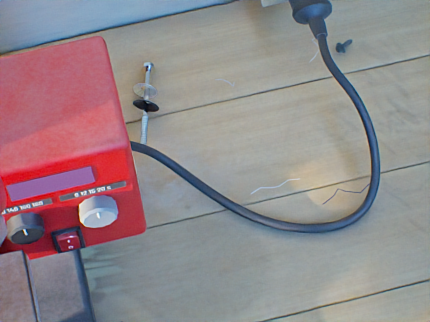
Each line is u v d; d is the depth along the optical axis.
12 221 0.873
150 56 1.084
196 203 1.008
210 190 0.997
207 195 0.999
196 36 1.093
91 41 0.879
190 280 0.973
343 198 1.005
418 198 1.002
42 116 0.848
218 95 1.061
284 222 0.987
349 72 1.069
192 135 1.041
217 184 1.016
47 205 0.875
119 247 0.990
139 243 0.991
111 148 0.835
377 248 0.980
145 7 1.102
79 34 1.112
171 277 0.975
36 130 0.842
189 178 0.999
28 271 0.870
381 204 1.000
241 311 0.958
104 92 0.856
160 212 1.005
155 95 1.057
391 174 1.014
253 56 1.080
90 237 0.930
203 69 1.075
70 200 0.877
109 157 0.841
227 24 1.099
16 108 0.852
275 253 0.982
